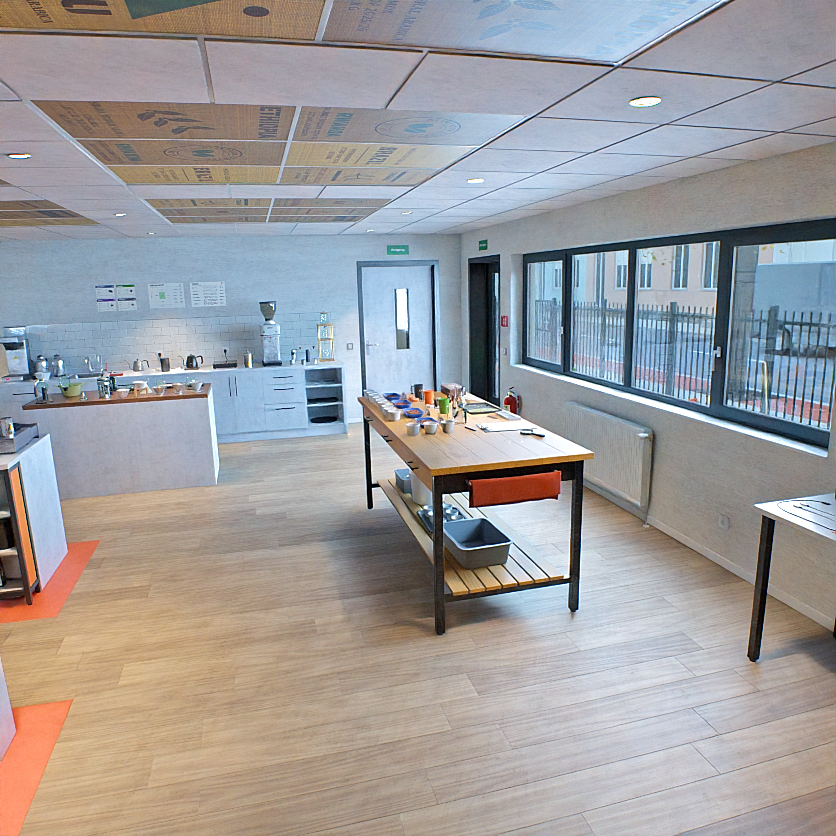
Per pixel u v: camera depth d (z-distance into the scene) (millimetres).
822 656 3059
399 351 8815
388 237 8357
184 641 3373
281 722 2720
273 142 2919
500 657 3165
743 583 3842
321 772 2428
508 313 7209
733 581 3872
